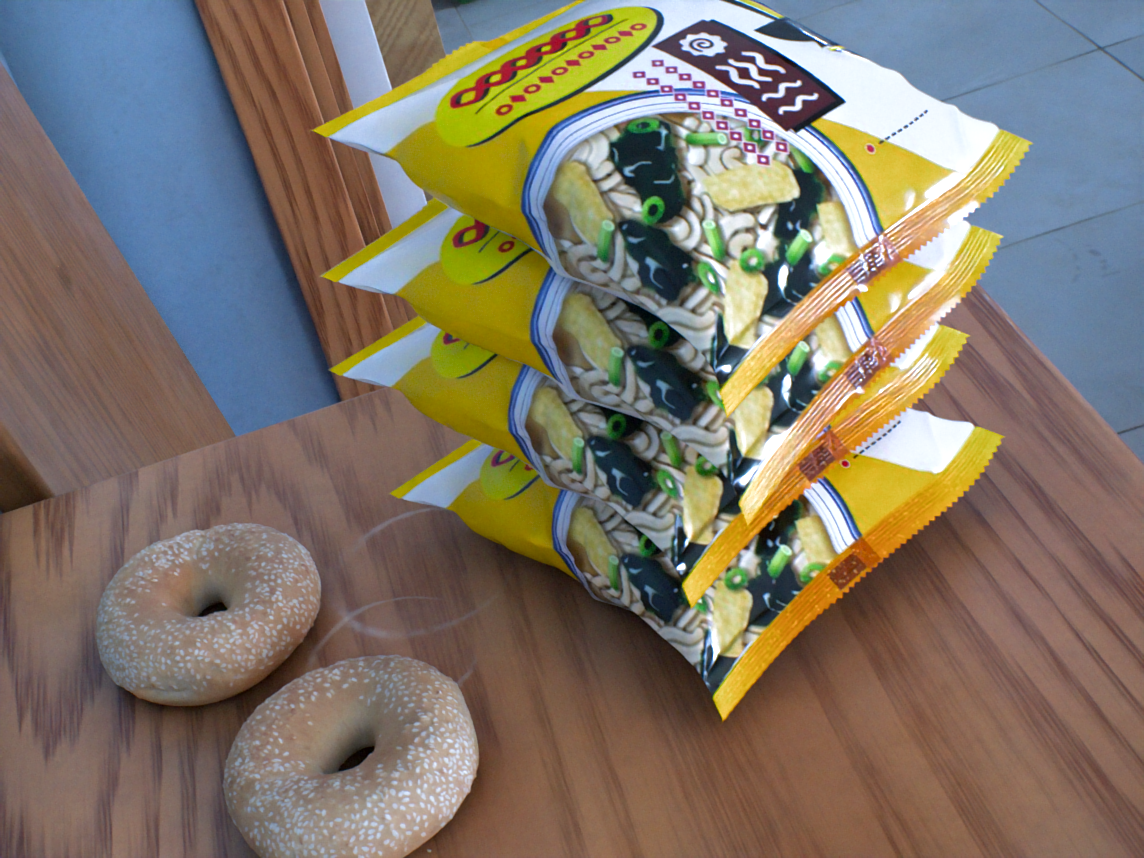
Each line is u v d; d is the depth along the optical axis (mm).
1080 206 2265
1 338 832
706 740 562
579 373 542
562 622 622
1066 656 551
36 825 610
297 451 749
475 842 553
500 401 595
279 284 1441
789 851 519
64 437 857
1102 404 1951
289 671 639
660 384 520
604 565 592
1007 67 2595
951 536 606
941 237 569
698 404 514
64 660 678
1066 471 617
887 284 552
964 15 2758
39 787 625
